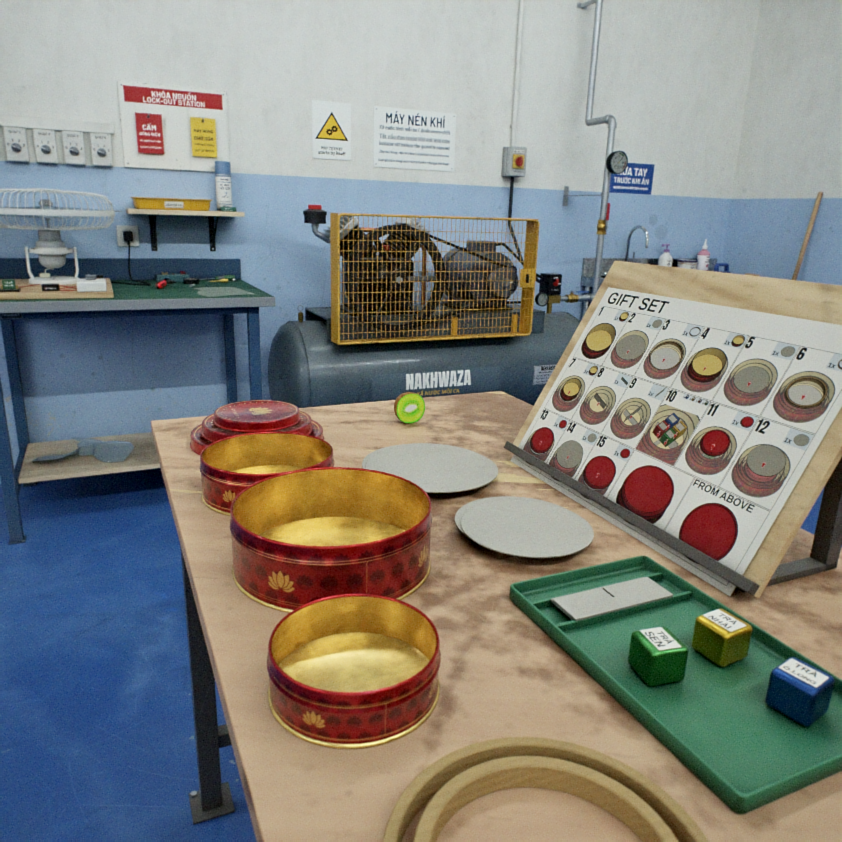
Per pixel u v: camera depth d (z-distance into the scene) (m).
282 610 0.641
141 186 2.865
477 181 3.476
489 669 0.570
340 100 3.098
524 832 0.420
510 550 0.741
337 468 0.810
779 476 0.704
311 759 0.470
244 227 3.077
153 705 1.677
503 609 0.657
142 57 2.743
